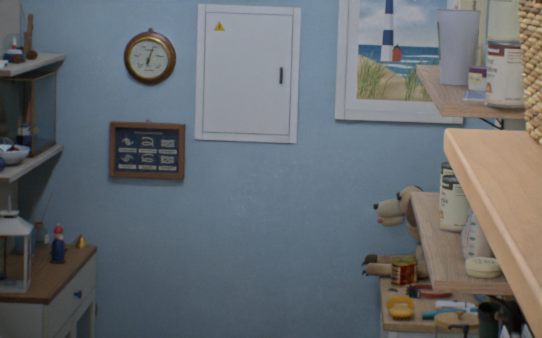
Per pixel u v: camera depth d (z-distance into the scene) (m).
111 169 4.817
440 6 4.741
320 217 4.843
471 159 0.785
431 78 2.815
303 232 4.850
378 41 4.760
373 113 4.777
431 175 4.815
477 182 0.703
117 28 4.796
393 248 4.846
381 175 4.821
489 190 0.676
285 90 4.791
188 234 4.864
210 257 4.870
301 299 4.876
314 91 4.797
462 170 0.778
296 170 4.828
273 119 4.803
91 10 4.792
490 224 0.619
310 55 4.785
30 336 4.111
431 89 2.592
